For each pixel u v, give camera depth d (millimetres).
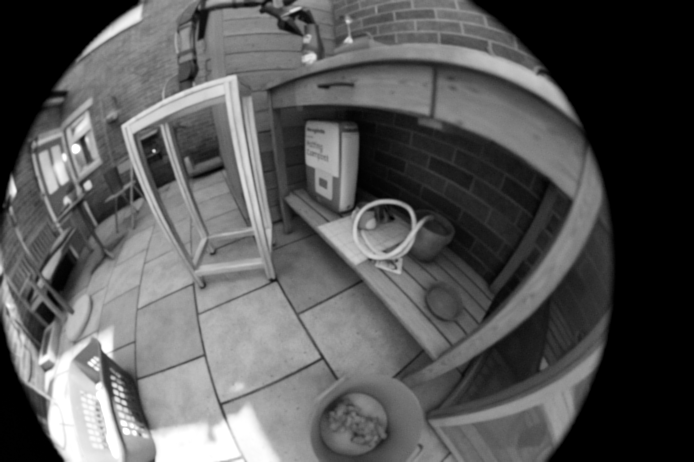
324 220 840
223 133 1212
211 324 789
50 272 535
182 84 348
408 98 210
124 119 1310
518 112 67
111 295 898
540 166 78
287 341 734
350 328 760
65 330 604
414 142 645
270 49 519
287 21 236
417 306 520
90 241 1585
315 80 365
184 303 869
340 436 465
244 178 563
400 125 656
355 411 525
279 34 458
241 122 430
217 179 2144
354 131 608
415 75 167
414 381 498
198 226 954
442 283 536
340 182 752
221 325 786
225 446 430
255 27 382
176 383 581
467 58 68
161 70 1129
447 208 651
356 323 774
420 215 629
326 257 1055
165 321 789
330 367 655
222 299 886
